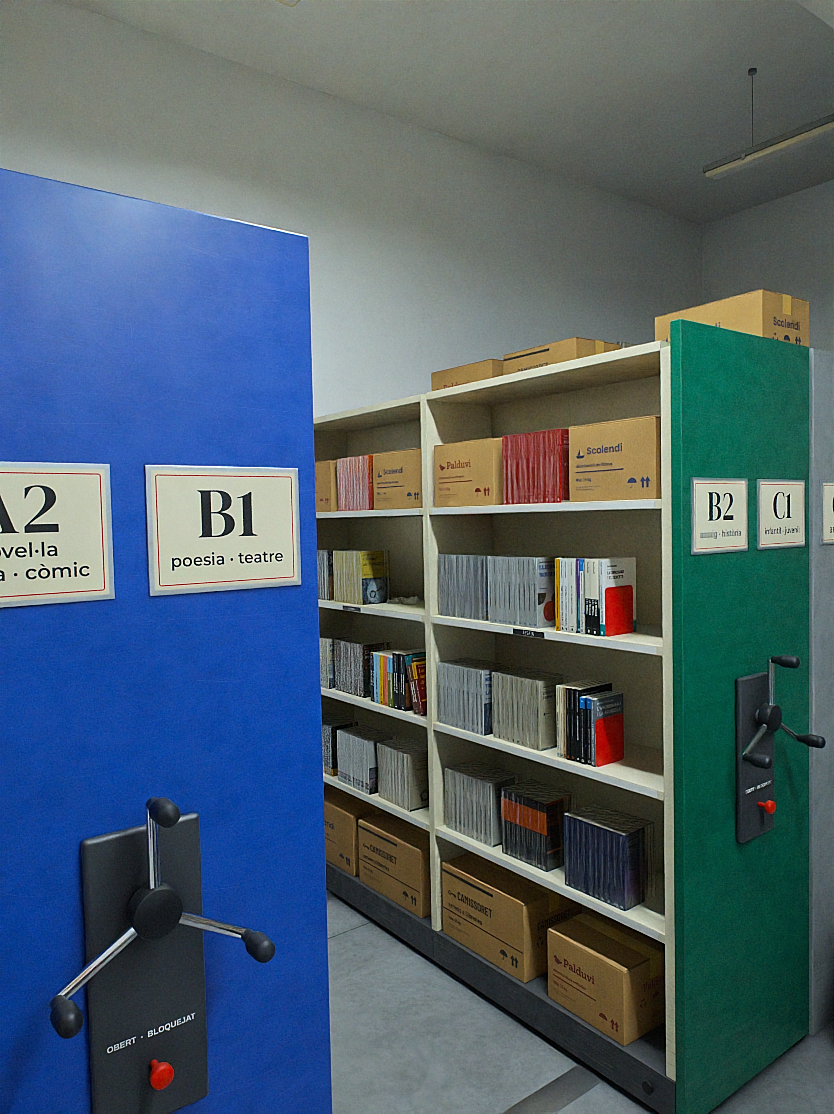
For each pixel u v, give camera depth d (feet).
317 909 4.445
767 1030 7.373
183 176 10.643
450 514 8.718
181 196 10.633
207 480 3.988
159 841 3.705
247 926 4.191
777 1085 7.240
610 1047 7.234
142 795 3.843
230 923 3.946
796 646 7.530
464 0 9.847
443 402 9.112
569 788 8.828
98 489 3.674
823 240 15.636
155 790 3.880
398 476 9.494
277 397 4.225
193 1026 3.962
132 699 3.804
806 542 7.598
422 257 13.064
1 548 3.438
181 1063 3.929
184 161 10.647
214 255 3.998
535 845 8.056
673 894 6.641
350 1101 7.158
